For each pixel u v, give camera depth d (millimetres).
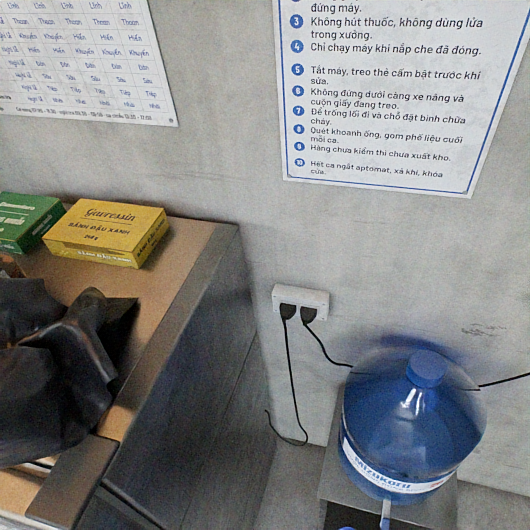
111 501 531
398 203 714
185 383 664
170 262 726
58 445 480
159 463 621
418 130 606
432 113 583
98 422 531
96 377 519
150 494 610
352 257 841
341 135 644
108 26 613
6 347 613
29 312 617
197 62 621
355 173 689
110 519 512
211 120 689
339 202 746
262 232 856
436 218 717
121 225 735
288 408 1498
